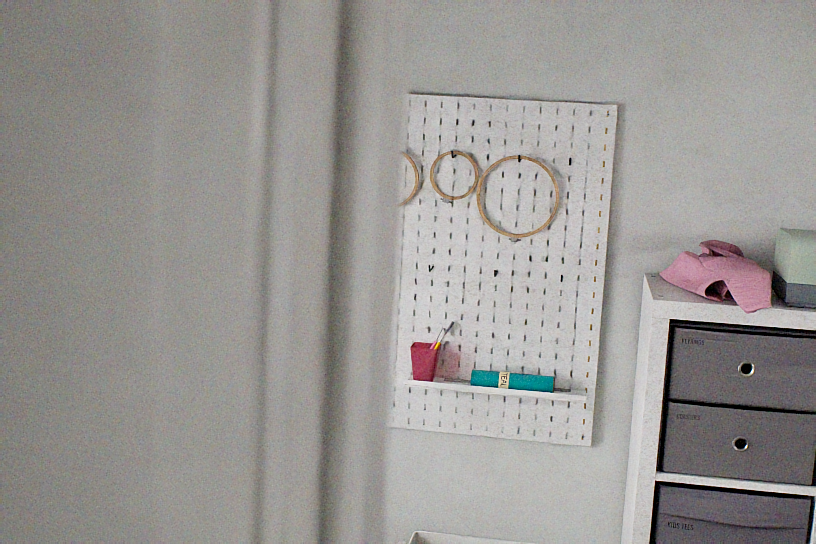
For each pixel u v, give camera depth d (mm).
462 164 2685
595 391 2731
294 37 223
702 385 2293
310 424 256
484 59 2664
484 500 2815
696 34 2577
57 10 215
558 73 2640
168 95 214
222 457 227
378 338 274
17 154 220
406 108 2688
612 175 2653
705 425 2298
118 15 213
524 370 2730
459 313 2737
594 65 2624
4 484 231
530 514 2801
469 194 2692
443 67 2682
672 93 2604
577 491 2773
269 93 224
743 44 2563
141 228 218
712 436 2299
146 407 223
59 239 221
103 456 226
